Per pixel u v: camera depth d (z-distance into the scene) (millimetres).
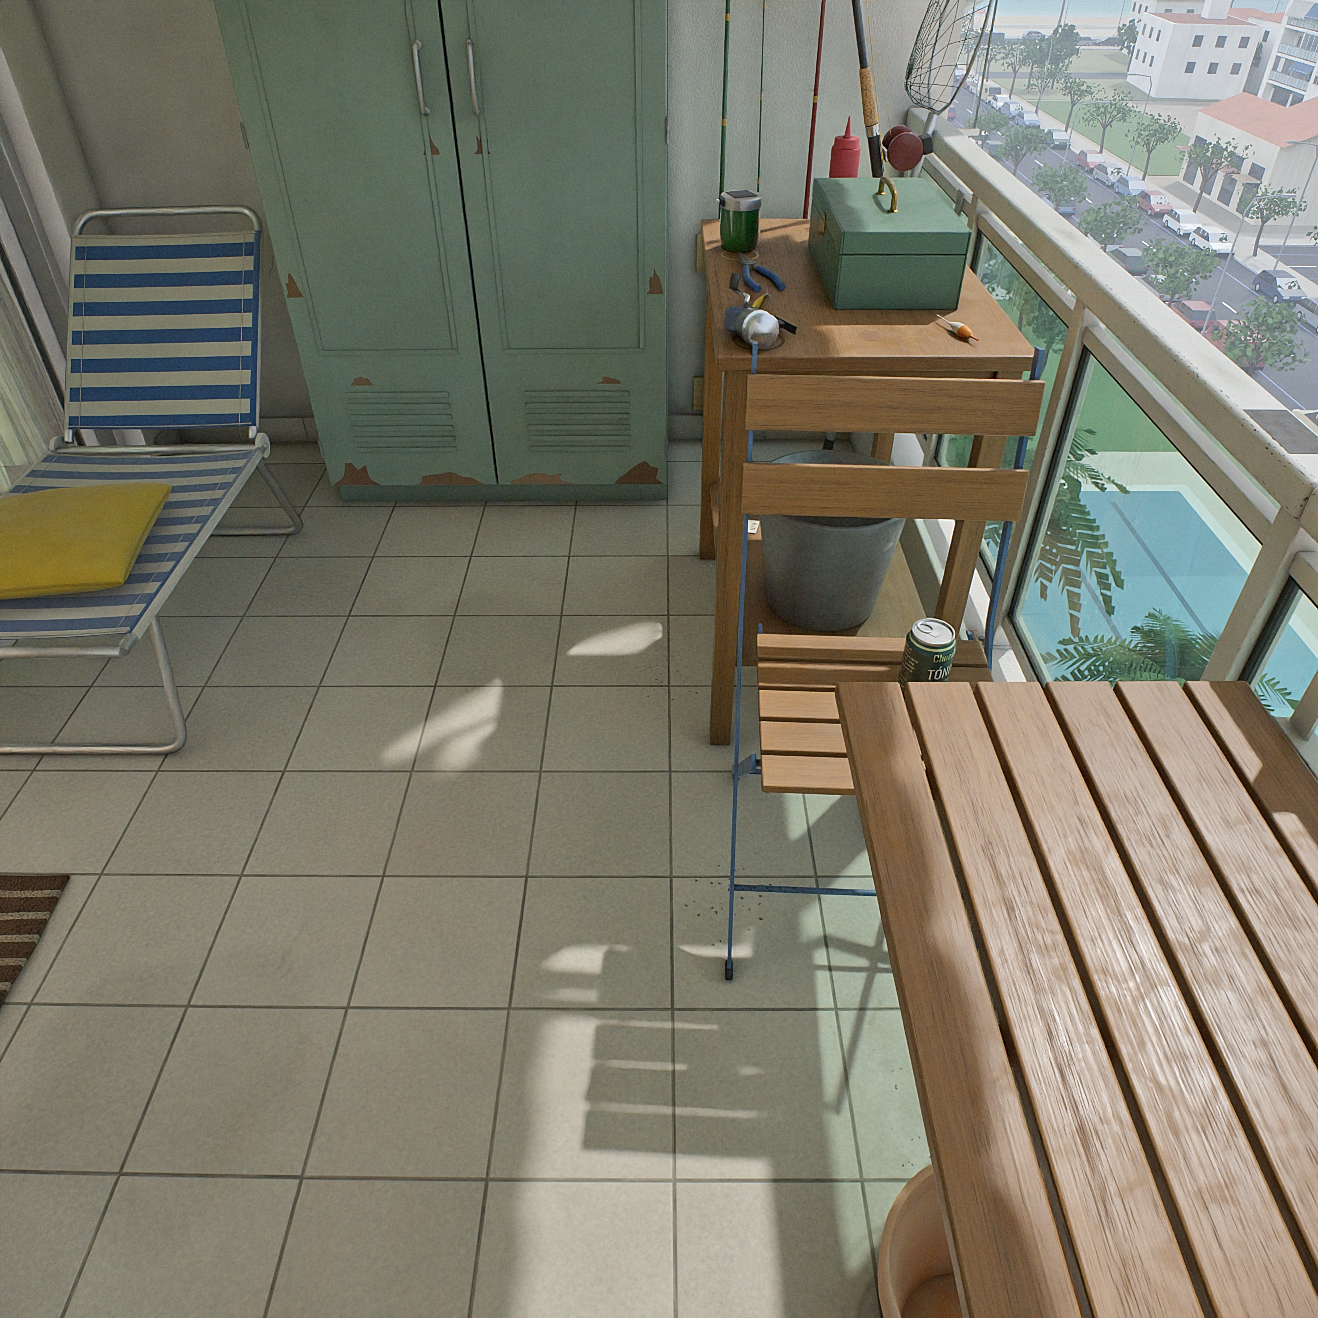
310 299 2212
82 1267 1180
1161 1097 606
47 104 2261
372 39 1883
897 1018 1439
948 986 670
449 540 2482
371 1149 1295
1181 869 746
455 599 2280
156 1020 1443
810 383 1286
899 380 1277
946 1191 565
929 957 688
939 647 1237
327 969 1511
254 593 2306
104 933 1563
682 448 2868
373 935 1559
